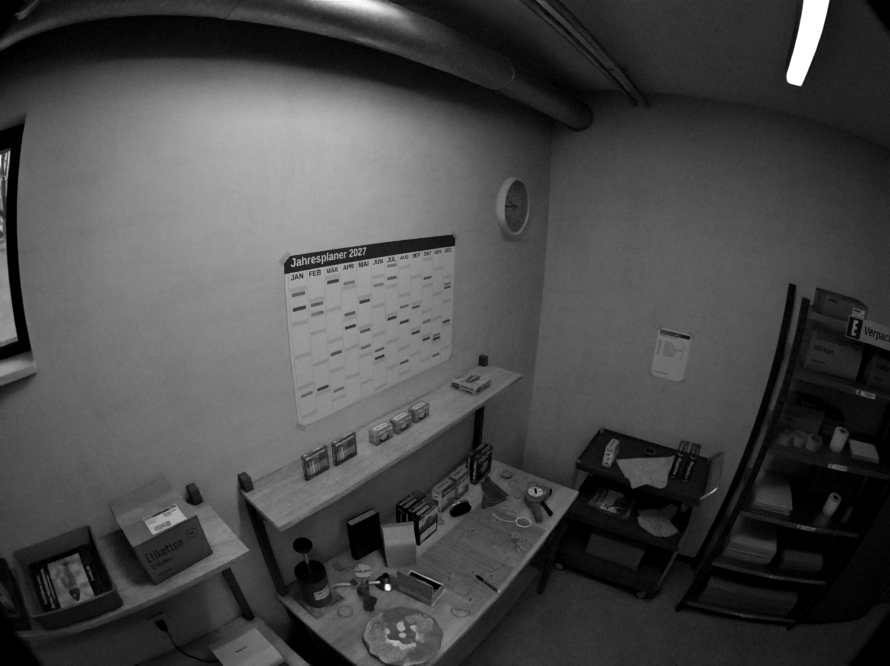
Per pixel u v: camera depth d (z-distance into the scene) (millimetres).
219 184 948
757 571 1594
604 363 2535
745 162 1735
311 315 1293
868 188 1236
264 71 945
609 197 2283
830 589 1232
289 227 1161
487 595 1401
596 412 2634
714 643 1592
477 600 1377
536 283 2587
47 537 585
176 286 914
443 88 1543
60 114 521
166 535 714
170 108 769
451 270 1842
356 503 1641
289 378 1271
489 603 1364
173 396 951
